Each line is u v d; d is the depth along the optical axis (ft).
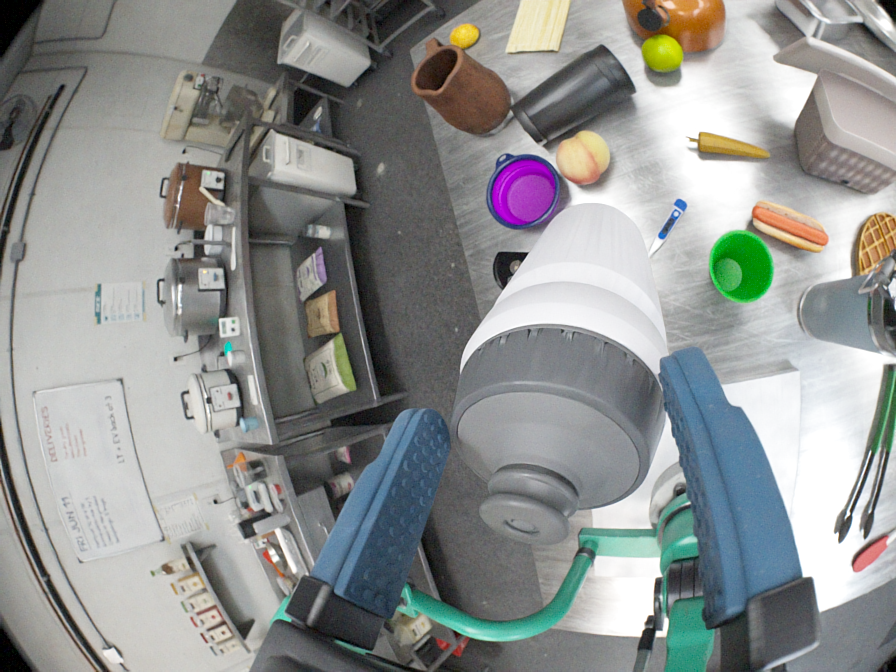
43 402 2.221
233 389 4.191
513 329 0.285
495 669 5.824
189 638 2.958
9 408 1.497
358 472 6.246
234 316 4.316
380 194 6.352
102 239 3.521
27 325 2.056
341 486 6.072
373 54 6.284
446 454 0.316
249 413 4.283
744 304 1.133
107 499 2.892
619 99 1.208
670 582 0.724
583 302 0.274
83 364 3.093
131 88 3.452
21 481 1.379
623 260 0.370
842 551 0.660
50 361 2.480
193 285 3.921
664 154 1.254
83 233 3.131
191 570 3.730
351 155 6.864
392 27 5.851
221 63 5.415
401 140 5.909
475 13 1.702
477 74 1.315
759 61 0.776
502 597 5.489
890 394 0.565
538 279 0.364
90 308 3.309
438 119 2.002
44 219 2.253
